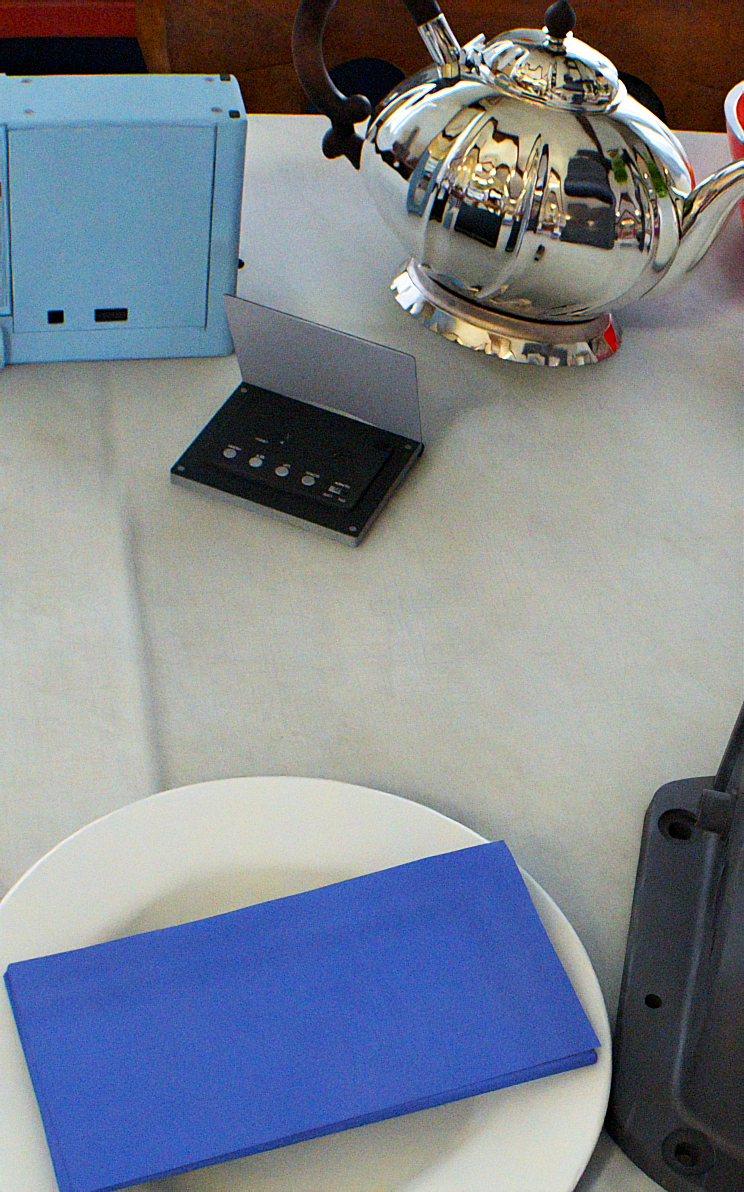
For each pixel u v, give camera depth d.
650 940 0.584
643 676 0.681
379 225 0.855
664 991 0.572
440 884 0.555
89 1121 0.477
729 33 1.048
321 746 0.620
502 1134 0.514
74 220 0.678
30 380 0.719
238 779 0.575
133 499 0.683
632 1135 0.534
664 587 0.719
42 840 0.566
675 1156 0.543
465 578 0.695
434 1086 0.511
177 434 0.715
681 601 0.715
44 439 0.696
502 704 0.654
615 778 0.642
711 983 0.530
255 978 0.521
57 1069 0.486
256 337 0.694
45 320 0.709
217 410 0.731
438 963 0.539
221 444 0.701
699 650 0.698
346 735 0.626
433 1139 0.519
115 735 0.601
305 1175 0.501
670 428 0.793
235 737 0.614
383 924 0.542
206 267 0.716
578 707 0.662
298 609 0.663
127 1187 0.475
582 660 0.679
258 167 0.870
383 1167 0.509
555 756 0.643
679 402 0.809
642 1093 0.544
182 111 0.665
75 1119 0.477
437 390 0.774
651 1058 0.554
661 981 0.574
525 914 0.556
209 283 0.724
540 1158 0.510
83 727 0.601
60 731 0.597
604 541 0.730
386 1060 0.513
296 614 0.661
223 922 0.531
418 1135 0.518
